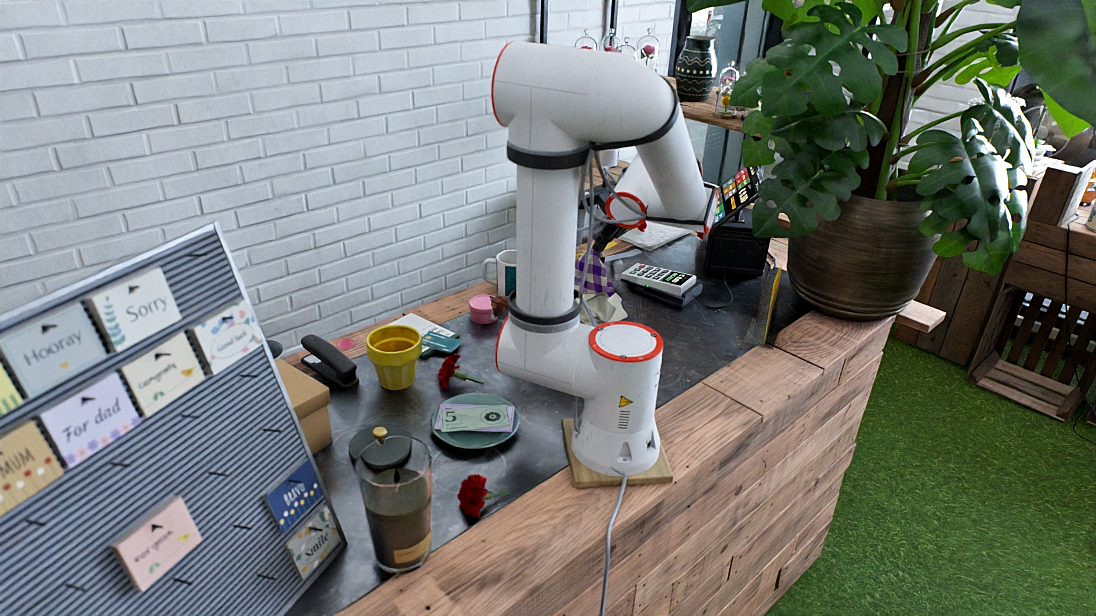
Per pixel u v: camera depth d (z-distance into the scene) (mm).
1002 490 2480
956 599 2075
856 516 2363
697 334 1573
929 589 2115
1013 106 1536
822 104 1282
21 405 657
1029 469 2594
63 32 1614
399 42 2198
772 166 4034
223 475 816
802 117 1388
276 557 917
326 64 2064
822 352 1525
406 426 1266
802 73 1304
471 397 1323
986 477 2549
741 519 1554
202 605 820
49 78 1626
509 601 956
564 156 967
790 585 2075
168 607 782
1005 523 2343
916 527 2329
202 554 820
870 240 1498
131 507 746
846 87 1491
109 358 729
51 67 1621
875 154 1545
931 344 3226
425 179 2463
